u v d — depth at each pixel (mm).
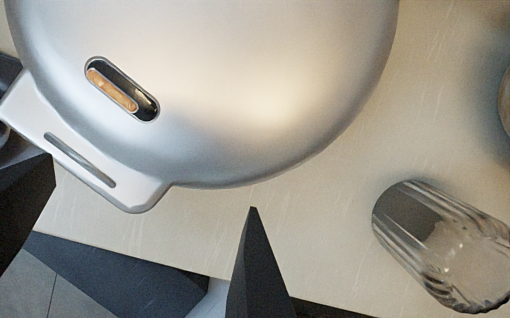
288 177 293
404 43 280
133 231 292
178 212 291
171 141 194
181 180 207
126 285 818
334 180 297
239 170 205
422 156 299
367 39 194
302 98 195
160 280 822
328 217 302
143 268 813
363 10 190
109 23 179
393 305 323
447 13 279
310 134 203
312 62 191
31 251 786
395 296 322
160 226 292
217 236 298
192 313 954
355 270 314
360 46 194
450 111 294
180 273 822
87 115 190
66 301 1078
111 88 185
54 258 793
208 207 293
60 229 286
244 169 205
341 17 188
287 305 61
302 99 195
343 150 293
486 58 288
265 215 298
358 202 302
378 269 315
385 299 322
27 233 79
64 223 286
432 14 278
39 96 193
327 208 301
